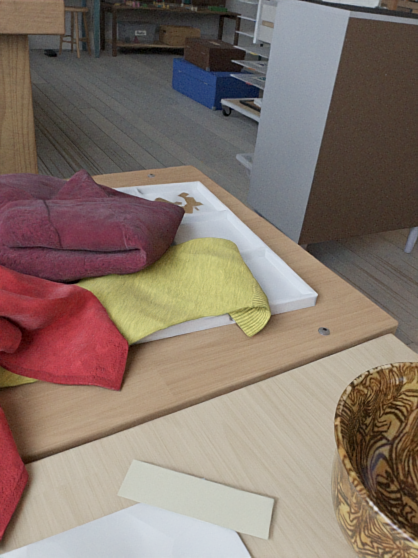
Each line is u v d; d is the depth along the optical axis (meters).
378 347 0.306
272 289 0.344
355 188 1.695
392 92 1.533
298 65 1.552
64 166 2.487
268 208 1.855
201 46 3.714
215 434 0.237
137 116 3.373
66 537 0.185
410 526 0.192
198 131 3.223
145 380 0.262
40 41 5.139
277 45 1.632
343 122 1.513
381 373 0.195
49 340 0.273
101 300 0.297
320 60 1.456
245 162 2.015
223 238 0.399
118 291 0.307
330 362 0.290
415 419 0.207
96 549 0.182
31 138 0.662
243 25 6.233
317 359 0.301
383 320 0.331
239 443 0.234
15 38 0.587
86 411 0.240
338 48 1.379
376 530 0.149
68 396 0.247
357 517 0.157
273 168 1.780
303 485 0.218
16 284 0.280
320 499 0.213
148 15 5.578
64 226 0.305
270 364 0.283
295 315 0.326
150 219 0.336
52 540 0.183
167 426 0.238
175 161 2.709
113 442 0.227
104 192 0.355
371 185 1.722
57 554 0.179
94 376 0.251
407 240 2.067
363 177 1.683
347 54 1.383
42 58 4.779
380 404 0.199
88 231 0.306
